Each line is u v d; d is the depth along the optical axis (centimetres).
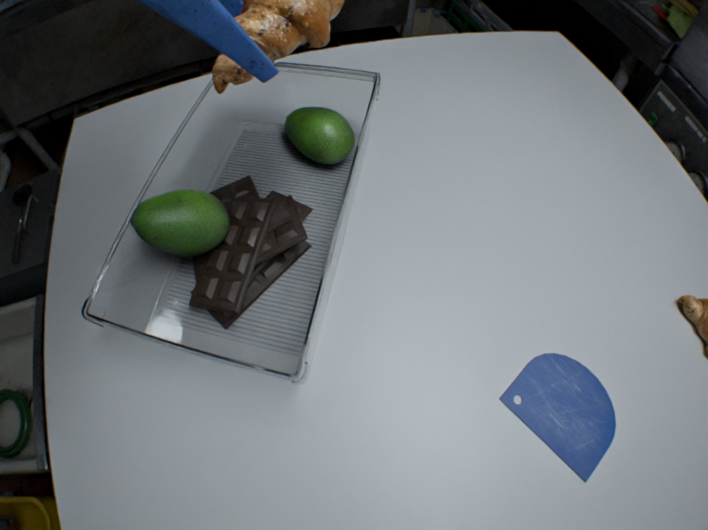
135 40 87.9
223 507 29.6
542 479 30.4
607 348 36.4
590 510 28.4
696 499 27.1
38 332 91.5
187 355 36.4
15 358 106.3
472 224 43.9
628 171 49.0
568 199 46.0
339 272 40.9
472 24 144.6
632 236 43.4
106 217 44.4
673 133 66.1
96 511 28.2
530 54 62.5
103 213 44.7
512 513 29.1
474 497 30.0
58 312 38.1
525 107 54.5
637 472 29.7
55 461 30.1
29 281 99.5
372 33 178.6
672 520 26.5
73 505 28.1
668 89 63.4
